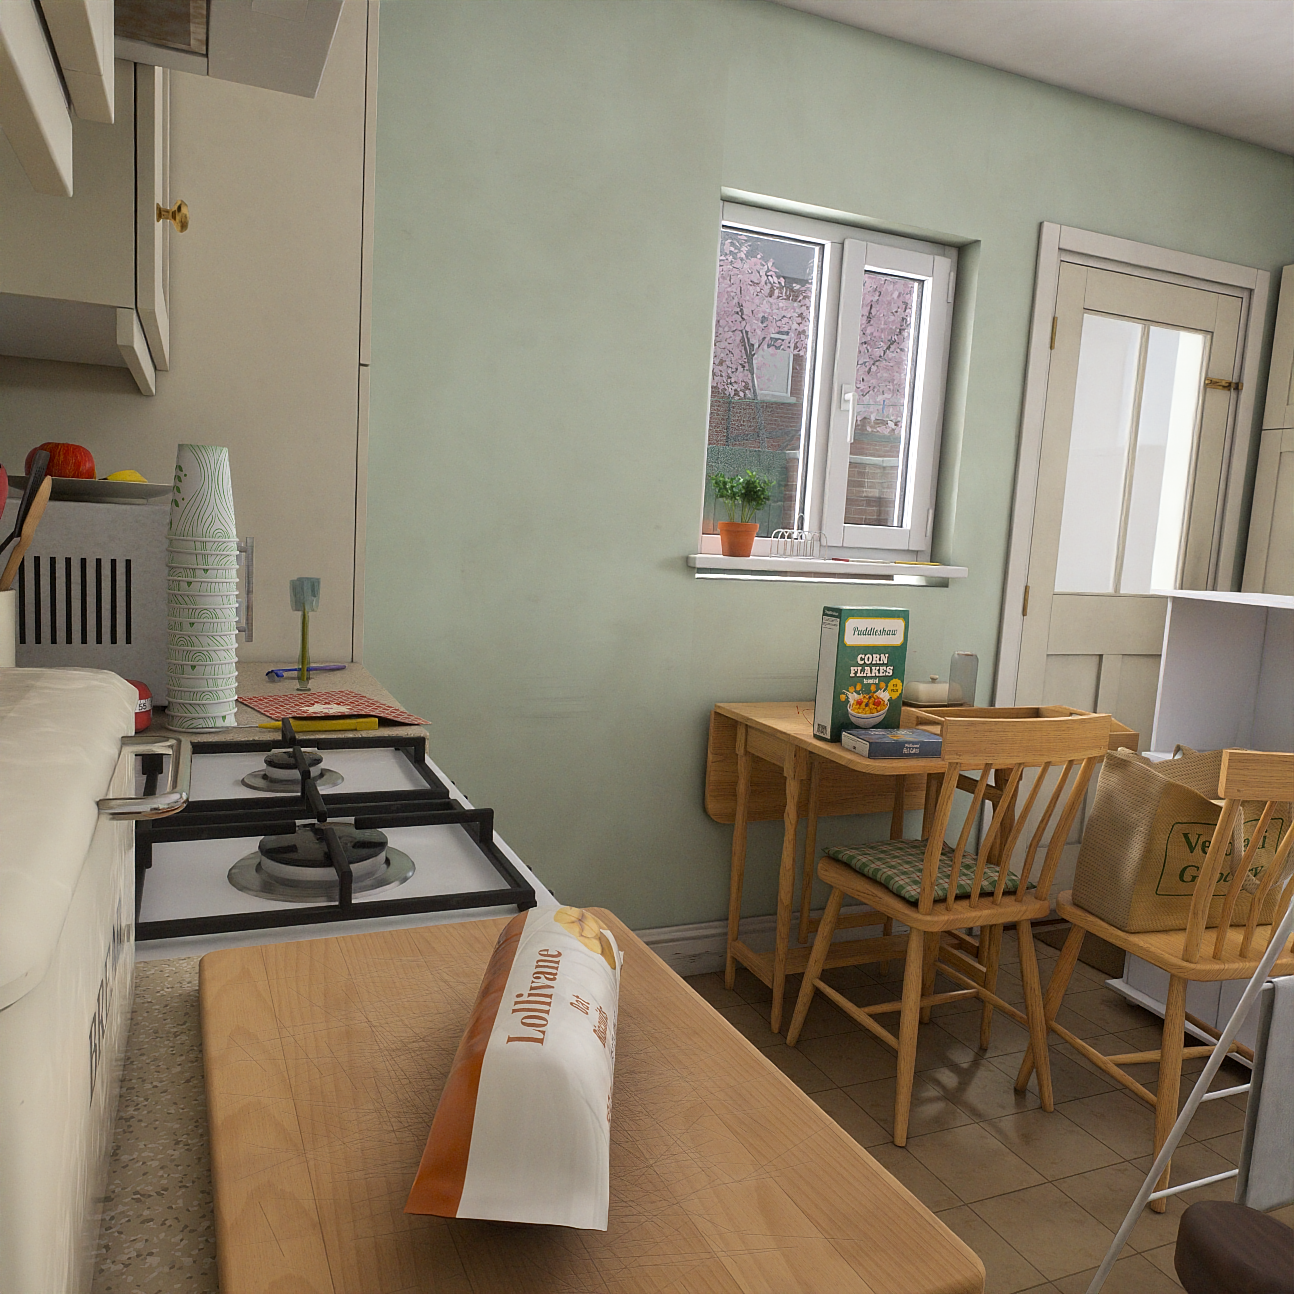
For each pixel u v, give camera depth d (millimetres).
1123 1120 2148
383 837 819
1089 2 2376
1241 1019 1326
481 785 2436
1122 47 2580
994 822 1995
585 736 2525
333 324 1729
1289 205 3237
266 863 774
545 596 2436
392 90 2153
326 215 1703
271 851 771
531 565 2412
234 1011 512
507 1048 364
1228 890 1837
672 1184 398
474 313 2282
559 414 2390
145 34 997
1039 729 1923
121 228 1074
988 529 2935
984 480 2906
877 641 2210
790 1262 359
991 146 2764
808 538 2802
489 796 2448
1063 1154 2015
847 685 2189
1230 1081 2332
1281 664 2646
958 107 2707
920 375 2866
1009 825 2339
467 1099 354
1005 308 2854
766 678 2709
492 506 2356
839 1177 408
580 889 2576
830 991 2268
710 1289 345
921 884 2000
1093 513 3113
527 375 2348
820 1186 402
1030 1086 2261
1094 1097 2231
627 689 2553
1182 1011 1879
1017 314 2874
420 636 2331
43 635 1218
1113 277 2997
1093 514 3113
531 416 2364
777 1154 421
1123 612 3194
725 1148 423
